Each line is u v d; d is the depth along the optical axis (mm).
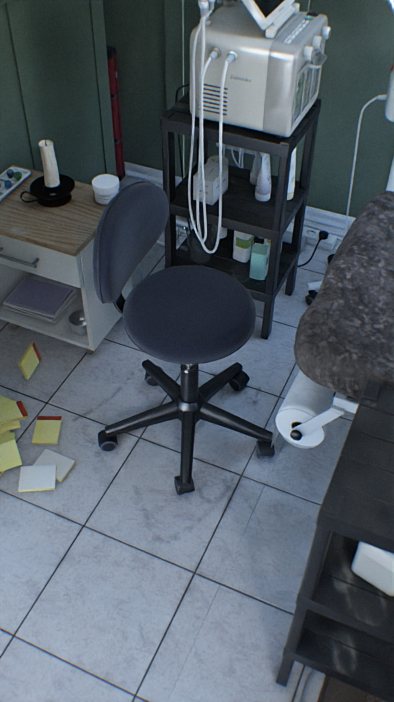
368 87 2428
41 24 2226
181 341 1625
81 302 2369
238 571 1763
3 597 1710
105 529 1846
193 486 1896
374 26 2285
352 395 1325
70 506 1896
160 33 2623
